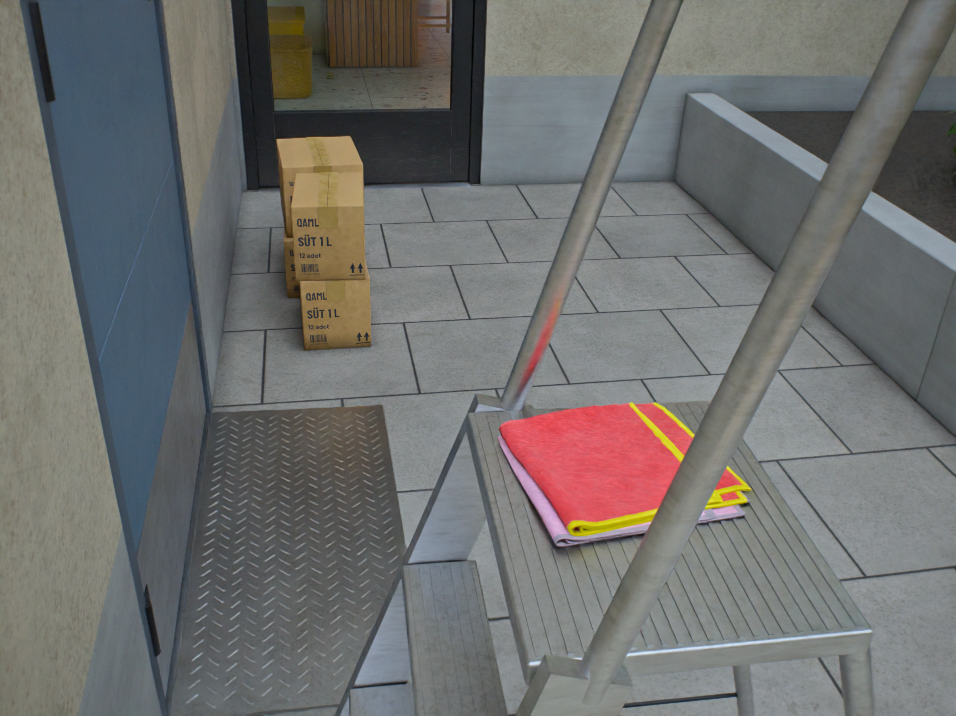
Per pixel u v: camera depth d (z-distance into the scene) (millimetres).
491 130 3703
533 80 3633
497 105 3657
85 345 1065
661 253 3237
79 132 1130
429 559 965
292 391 2352
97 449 1093
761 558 699
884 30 3786
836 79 3856
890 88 420
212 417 2214
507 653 1615
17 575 786
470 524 946
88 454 1050
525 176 3826
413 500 1982
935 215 2808
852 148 435
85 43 1184
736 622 638
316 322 2501
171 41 1898
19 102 865
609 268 3106
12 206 830
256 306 2767
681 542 539
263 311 2740
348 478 2035
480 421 850
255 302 2791
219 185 2749
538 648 612
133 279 1411
